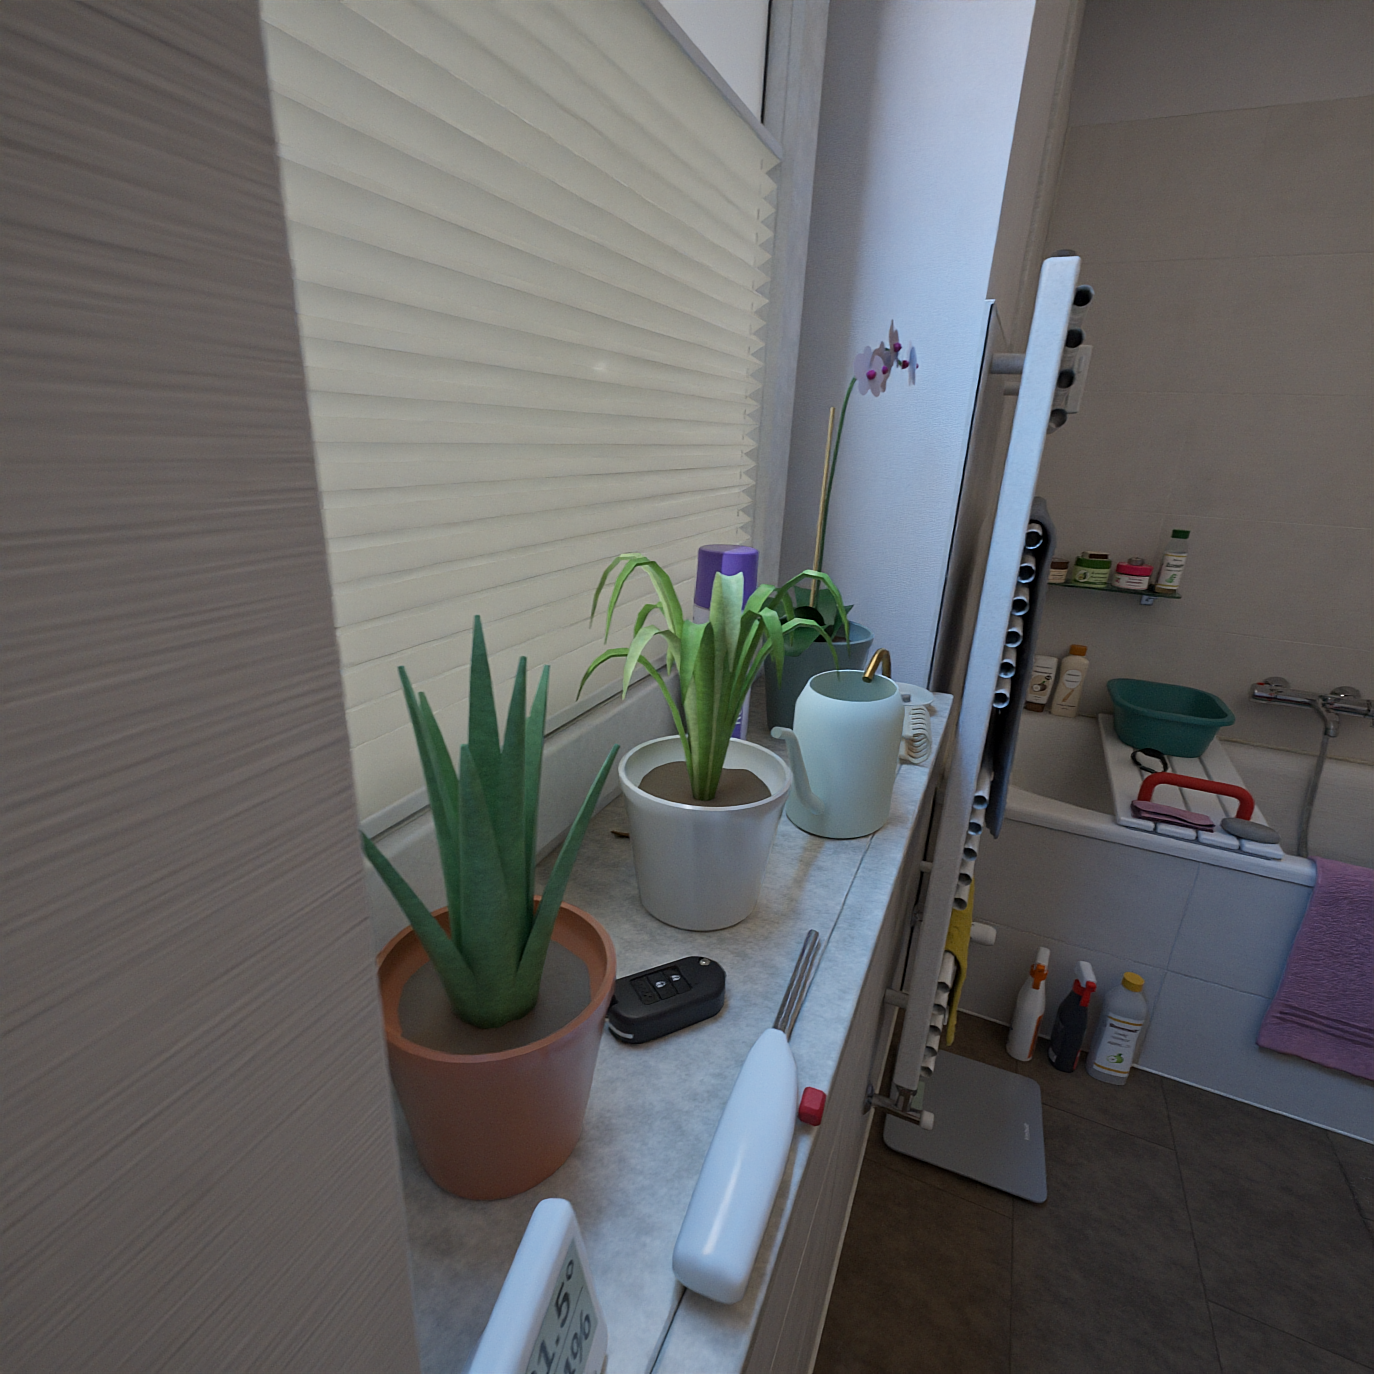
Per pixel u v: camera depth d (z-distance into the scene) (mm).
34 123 52
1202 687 2077
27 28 51
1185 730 1853
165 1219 76
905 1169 1439
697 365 674
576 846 294
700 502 737
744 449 816
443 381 402
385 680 389
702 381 690
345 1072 96
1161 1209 1390
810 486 944
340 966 92
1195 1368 1155
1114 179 1838
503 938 292
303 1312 97
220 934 76
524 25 410
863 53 790
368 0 319
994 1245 1312
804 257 820
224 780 73
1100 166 1841
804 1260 751
